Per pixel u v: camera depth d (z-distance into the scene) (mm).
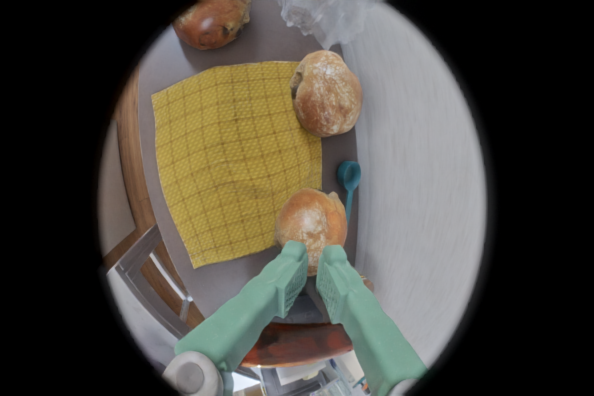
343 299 61
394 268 186
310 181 190
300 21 127
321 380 160
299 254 88
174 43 75
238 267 176
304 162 181
